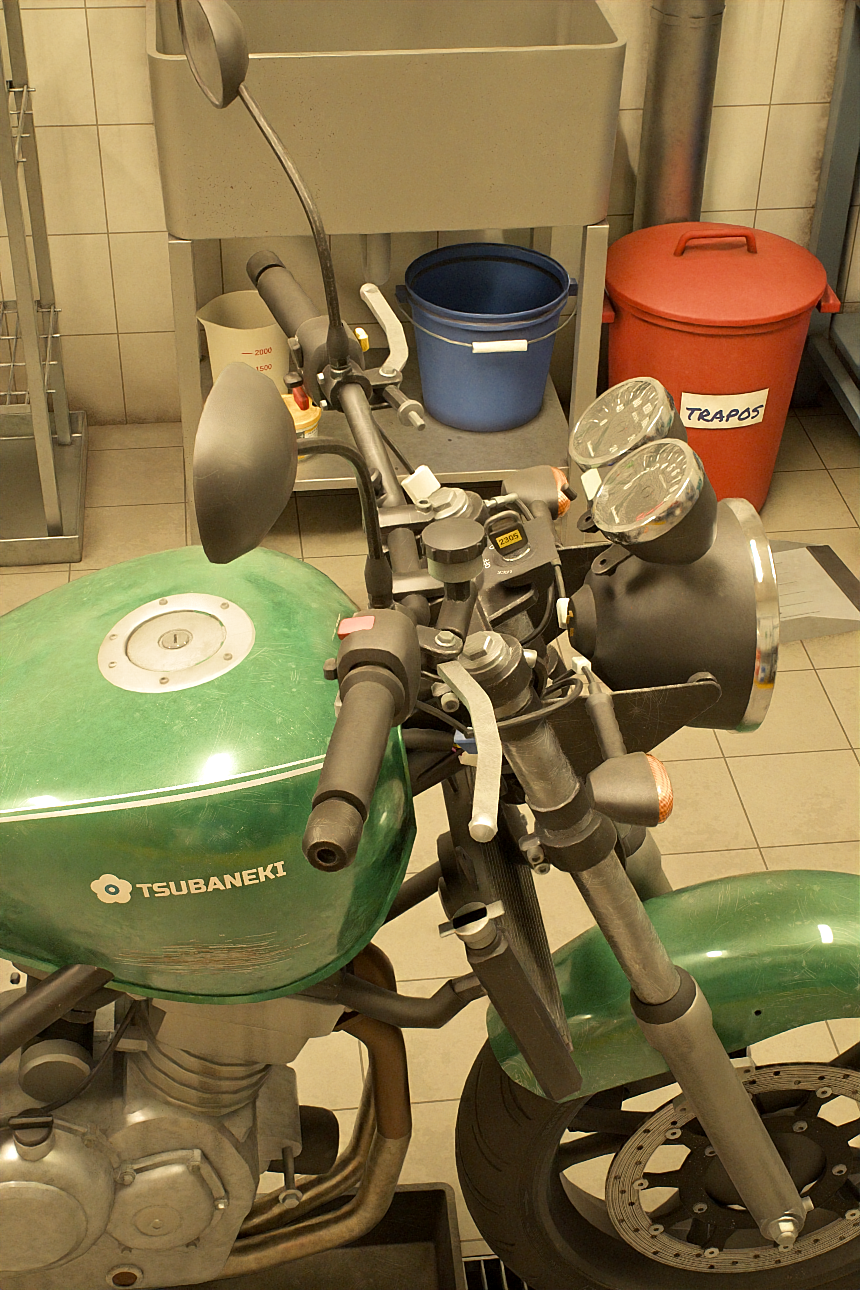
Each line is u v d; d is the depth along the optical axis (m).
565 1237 1.874
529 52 2.671
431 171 2.766
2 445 3.485
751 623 1.389
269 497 0.937
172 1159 1.607
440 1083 2.283
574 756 1.417
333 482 3.088
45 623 1.493
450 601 1.264
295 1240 1.821
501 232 3.418
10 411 3.028
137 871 1.343
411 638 1.189
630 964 1.538
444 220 2.817
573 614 1.456
